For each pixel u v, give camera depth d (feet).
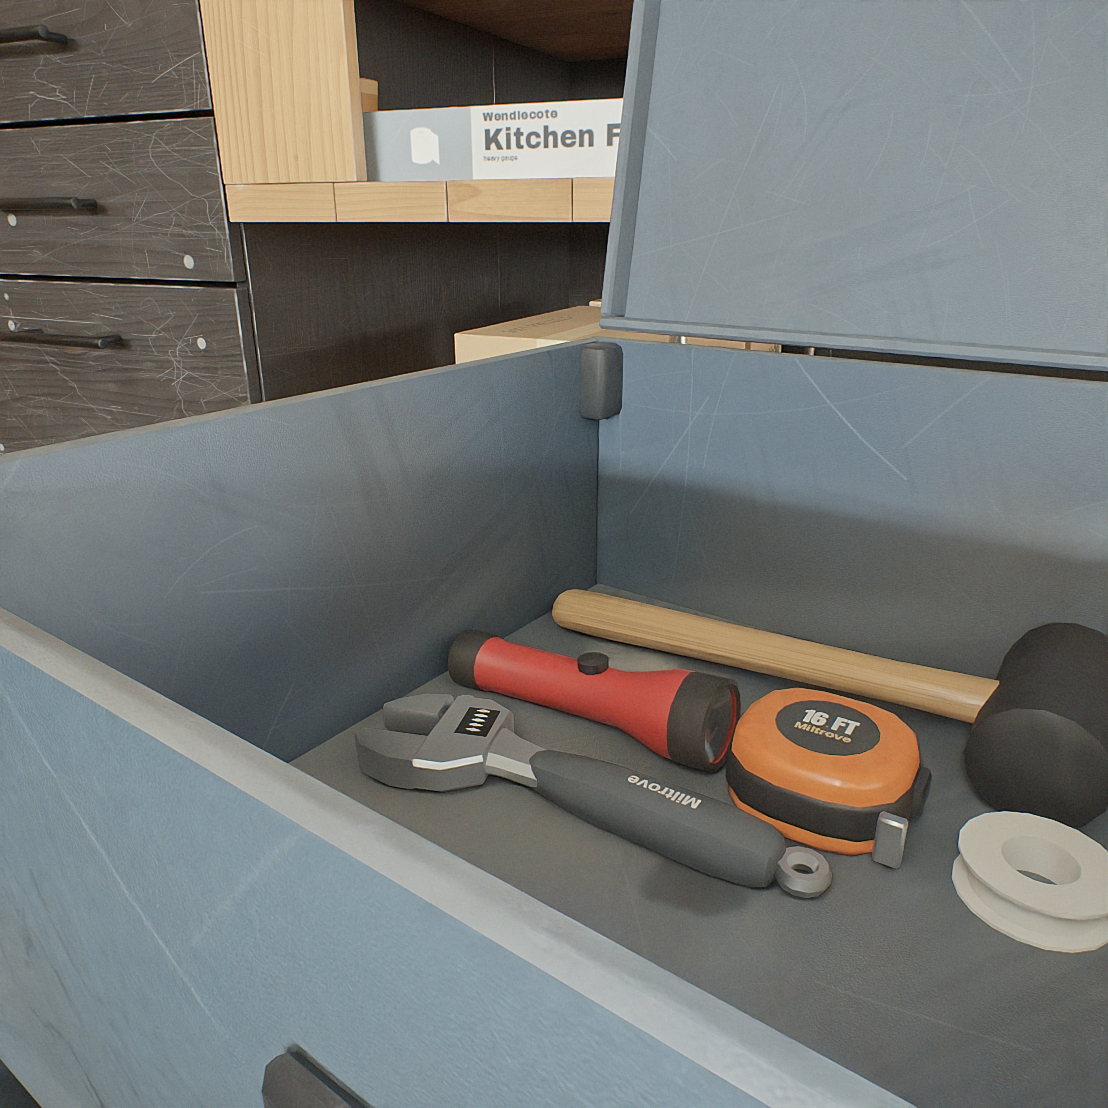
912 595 1.544
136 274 3.131
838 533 1.591
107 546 1.029
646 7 1.674
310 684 1.333
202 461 1.105
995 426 1.383
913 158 1.483
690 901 1.057
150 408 3.328
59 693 0.491
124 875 0.512
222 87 2.726
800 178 1.597
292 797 0.388
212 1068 0.520
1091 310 1.363
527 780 1.218
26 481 0.941
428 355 4.101
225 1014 0.482
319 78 2.579
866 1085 0.261
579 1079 0.302
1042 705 1.131
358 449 1.310
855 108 1.526
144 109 2.877
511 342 2.794
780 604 1.706
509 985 0.311
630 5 3.625
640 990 0.290
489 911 0.324
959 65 1.425
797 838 1.136
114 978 0.582
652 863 1.119
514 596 1.716
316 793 0.389
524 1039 0.315
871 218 1.535
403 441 1.382
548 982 0.301
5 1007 0.803
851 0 1.508
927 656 1.560
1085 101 1.333
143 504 1.054
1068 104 1.346
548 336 2.796
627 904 1.053
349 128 2.593
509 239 4.650
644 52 1.700
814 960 0.973
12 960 0.735
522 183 2.433
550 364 1.649
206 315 3.060
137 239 3.075
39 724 0.522
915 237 1.497
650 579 1.875
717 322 1.728
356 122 2.606
